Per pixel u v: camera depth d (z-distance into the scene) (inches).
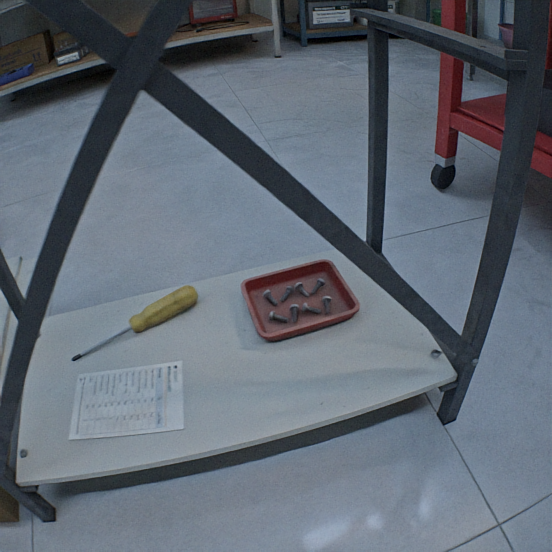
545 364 24.97
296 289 25.43
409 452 21.84
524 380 24.32
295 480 21.25
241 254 36.33
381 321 23.43
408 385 20.08
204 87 76.11
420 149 49.58
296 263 27.75
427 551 17.37
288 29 105.12
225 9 93.79
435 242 35.69
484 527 17.77
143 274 35.30
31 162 58.37
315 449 22.61
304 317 24.02
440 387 20.37
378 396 19.79
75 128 67.49
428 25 15.45
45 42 84.96
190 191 45.34
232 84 75.78
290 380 20.96
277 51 89.45
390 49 93.42
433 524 18.44
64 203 9.89
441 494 19.65
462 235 36.18
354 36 107.54
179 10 8.13
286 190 11.58
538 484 18.92
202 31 85.51
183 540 18.79
